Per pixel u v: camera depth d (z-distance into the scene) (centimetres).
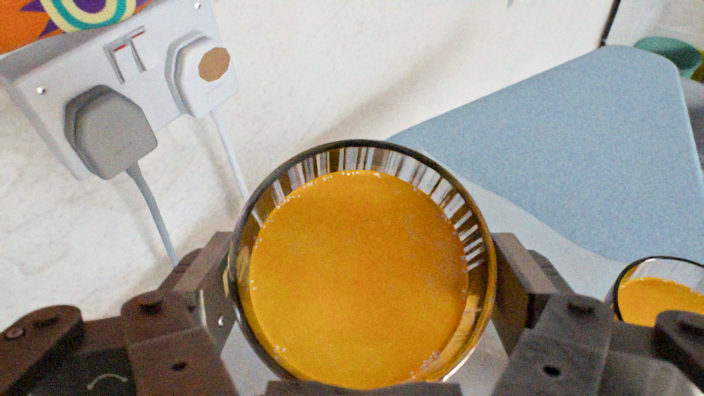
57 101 30.1
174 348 7.6
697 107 155.4
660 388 8.9
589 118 54.0
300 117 56.0
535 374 6.9
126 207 42.3
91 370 9.3
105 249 42.6
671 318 9.1
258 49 46.1
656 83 57.2
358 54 59.4
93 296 43.9
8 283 36.8
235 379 37.0
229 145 41.8
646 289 26.0
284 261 14.2
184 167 45.5
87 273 42.2
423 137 53.7
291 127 55.5
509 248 12.4
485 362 36.7
